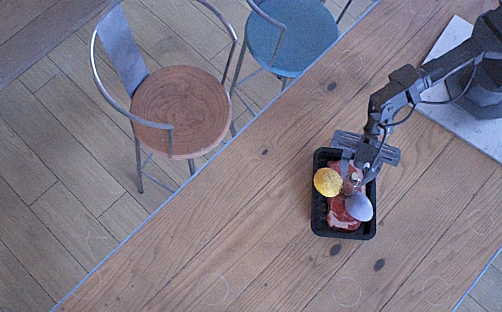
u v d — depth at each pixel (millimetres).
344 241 1372
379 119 1152
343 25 2842
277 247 1359
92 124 2583
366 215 1322
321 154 1422
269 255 1351
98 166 2511
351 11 2875
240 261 1342
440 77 1121
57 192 2458
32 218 2411
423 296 1331
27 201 2437
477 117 1487
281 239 1366
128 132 2577
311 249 1361
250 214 1385
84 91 2642
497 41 1116
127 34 1634
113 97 2637
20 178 2473
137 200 2463
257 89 2687
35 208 2428
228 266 1337
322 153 1418
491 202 1425
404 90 1111
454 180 1442
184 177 2511
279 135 1466
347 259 1357
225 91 1828
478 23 1134
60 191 2461
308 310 1308
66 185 2472
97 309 1286
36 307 2277
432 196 1424
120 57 1659
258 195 1404
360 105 1508
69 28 2702
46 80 2654
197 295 1309
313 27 1936
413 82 1114
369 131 1169
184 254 1343
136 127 1768
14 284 2306
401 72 1148
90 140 2554
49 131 2561
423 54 1576
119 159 2527
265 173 1426
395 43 1585
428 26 1612
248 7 2854
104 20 1505
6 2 2255
